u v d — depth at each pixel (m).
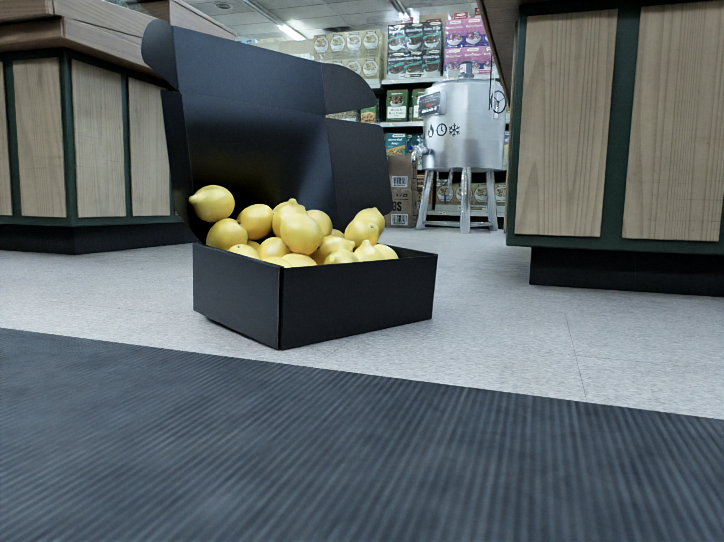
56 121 1.685
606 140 1.193
